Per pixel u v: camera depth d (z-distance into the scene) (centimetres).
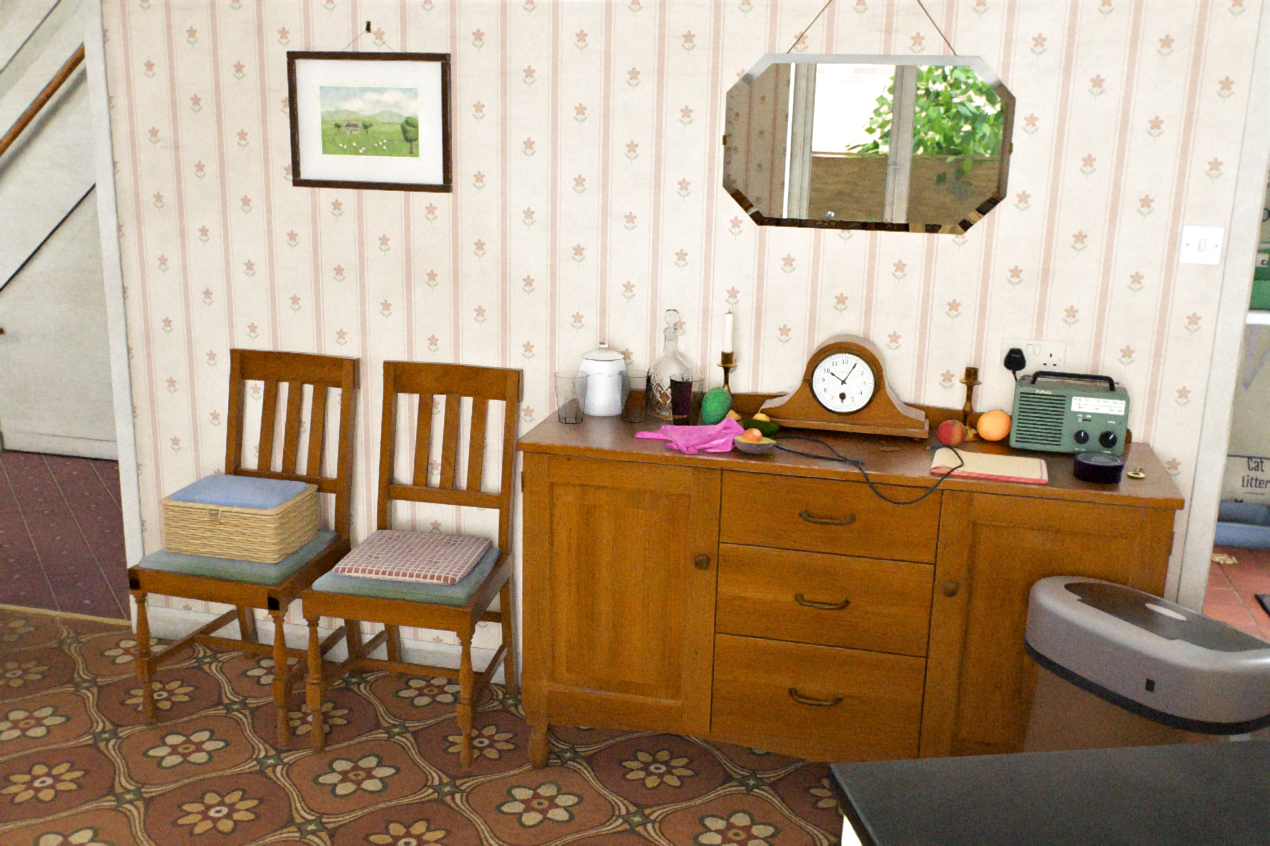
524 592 283.6
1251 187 267.8
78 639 363.5
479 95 305.3
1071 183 277.6
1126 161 273.8
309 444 330.5
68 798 280.6
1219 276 274.8
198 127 325.5
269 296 332.2
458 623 284.4
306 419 338.4
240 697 330.4
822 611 267.4
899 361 296.1
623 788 290.3
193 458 350.1
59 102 601.8
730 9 286.3
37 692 330.4
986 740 266.3
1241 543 466.0
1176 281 277.2
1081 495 247.0
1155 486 250.4
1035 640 228.1
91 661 349.4
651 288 306.5
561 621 283.6
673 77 293.1
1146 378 283.6
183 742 306.4
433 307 321.6
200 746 304.7
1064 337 285.8
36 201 519.3
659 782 293.3
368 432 334.8
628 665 281.8
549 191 306.9
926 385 296.0
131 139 331.0
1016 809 117.8
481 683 303.3
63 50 501.8
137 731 311.2
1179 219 274.0
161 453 352.2
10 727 311.7
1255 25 261.6
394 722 318.9
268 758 299.9
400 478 335.8
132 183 334.1
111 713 320.0
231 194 327.8
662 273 304.9
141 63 325.1
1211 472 283.7
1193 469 285.9
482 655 341.3
